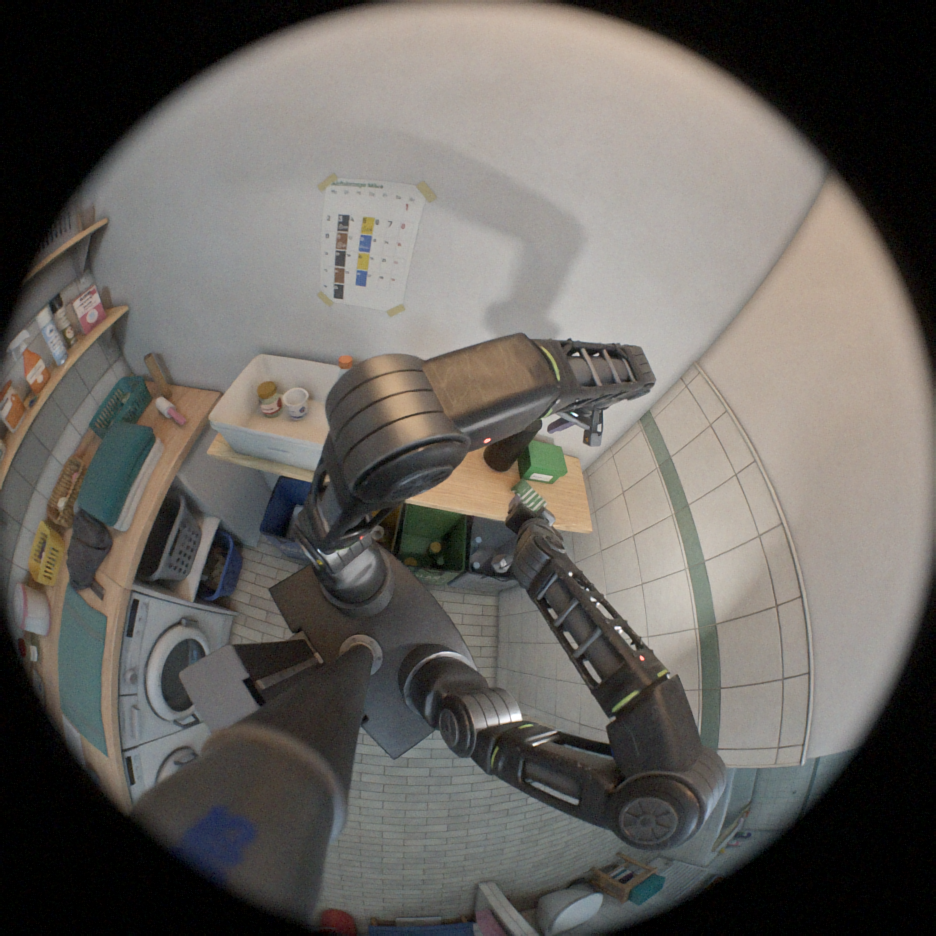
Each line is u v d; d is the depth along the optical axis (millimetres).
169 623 534
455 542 1436
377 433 151
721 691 293
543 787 923
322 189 302
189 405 674
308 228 370
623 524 775
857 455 137
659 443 685
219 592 905
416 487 187
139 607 395
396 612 529
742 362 414
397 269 473
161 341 516
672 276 398
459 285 505
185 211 221
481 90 148
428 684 383
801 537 248
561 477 896
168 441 585
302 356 660
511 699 332
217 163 160
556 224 371
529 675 1016
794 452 286
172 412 603
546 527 433
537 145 239
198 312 477
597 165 249
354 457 156
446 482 754
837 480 182
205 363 636
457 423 172
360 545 411
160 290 369
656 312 484
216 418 502
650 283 429
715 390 495
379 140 233
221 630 894
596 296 488
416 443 153
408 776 861
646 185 252
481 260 455
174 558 629
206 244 323
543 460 790
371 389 157
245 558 1226
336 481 209
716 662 341
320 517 297
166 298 399
